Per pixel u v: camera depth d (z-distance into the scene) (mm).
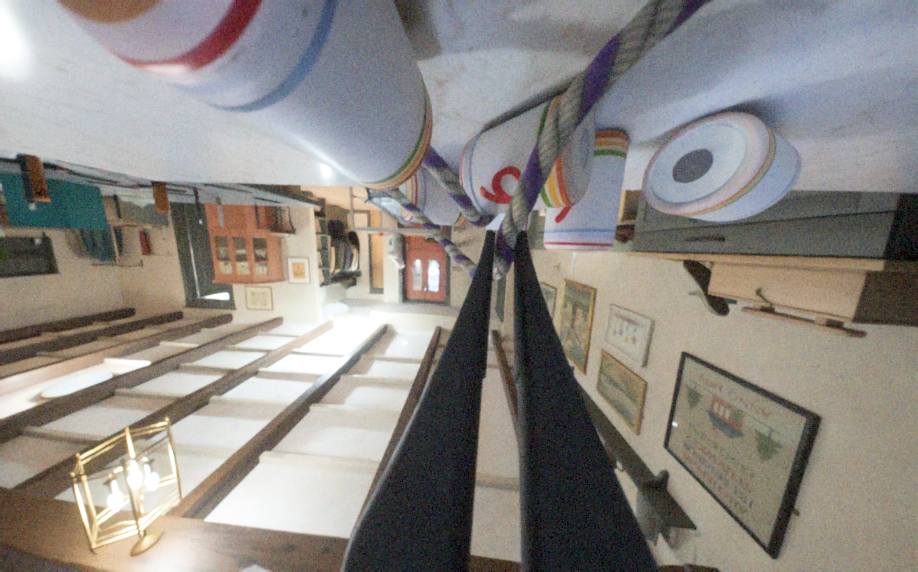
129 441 1165
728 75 95
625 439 1604
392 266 5278
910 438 586
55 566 1076
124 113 143
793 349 814
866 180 214
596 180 139
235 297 4858
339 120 50
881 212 511
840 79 95
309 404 2415
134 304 5086
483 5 70
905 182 214
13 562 1110
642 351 1437
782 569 820
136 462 1032
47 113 145
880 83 95
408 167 85
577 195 110
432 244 5293
